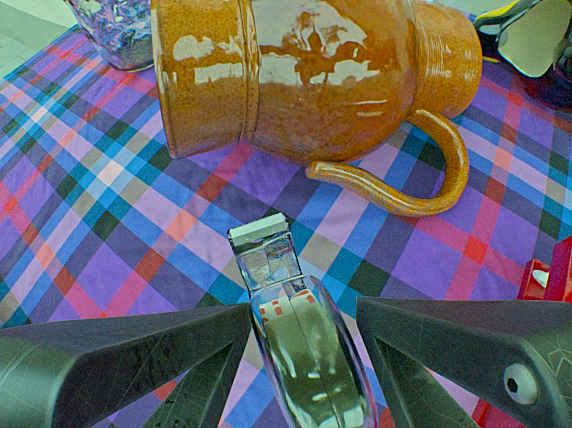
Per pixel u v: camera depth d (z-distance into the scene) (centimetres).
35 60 45.7
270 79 16.2
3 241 27.9
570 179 26.0
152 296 24.3
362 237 25.3
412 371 6.7
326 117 17.2
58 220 28.4
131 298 24.3
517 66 30.4
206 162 29.8
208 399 6.4
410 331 5.6
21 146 34.7
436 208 23.2
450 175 25.3
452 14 20.5
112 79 38.3
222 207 27.5
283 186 27.9
